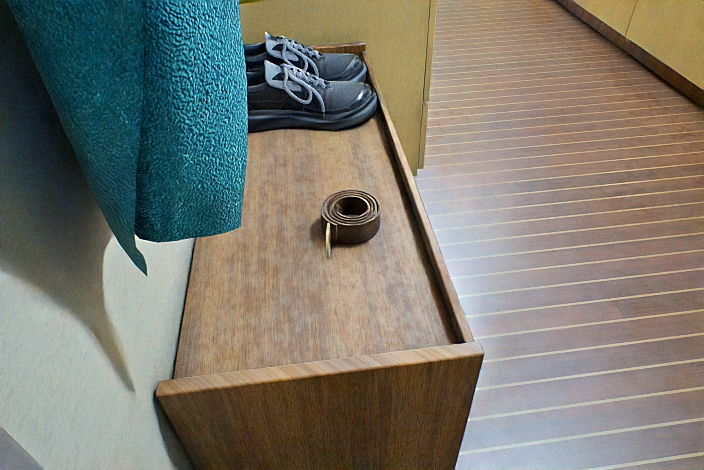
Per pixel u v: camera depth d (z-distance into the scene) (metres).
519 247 1.353
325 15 1.154
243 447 0.580
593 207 1.473
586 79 2.110
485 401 1.016
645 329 1.140
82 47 0.266
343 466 0.648
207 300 0.631
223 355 0.569
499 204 1.494
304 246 0.702
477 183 1.575
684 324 1.148
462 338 0.553
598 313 1.178
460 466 0.920
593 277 1.264
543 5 2.830
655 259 1.306
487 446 0.947
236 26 0.337
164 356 0.542
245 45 1.036
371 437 0.604
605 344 1.112
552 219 1.436
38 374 0.304
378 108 0.987
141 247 0.506
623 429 0.965
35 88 0.335
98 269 0.402
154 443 0.486
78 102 0.286
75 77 0.276
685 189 1.527
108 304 0.414
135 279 0.481
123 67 0.273
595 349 1.103
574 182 1.567
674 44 1.929
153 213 0.353
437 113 1.921
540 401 1.013
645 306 1.190
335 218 0.690
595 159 1.660
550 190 1.539
